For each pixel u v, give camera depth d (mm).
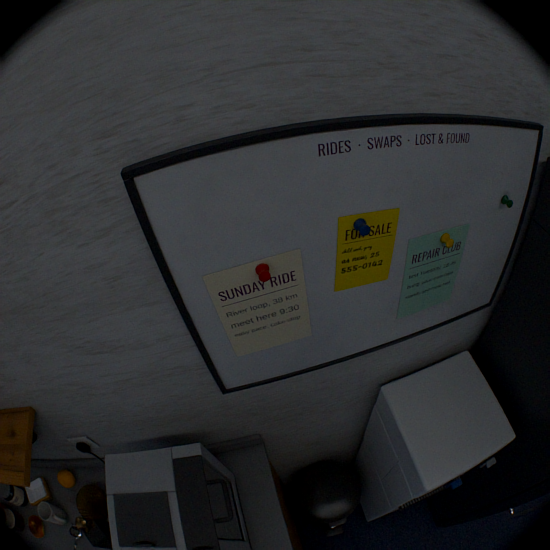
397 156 407
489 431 657
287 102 343
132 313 507
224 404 767
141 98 298
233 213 417
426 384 807
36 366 537
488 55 308
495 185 476
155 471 608
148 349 574
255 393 761
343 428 1091
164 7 227
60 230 375
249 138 348
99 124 302
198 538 487
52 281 423
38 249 381
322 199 432
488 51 303
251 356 631
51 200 343
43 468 895
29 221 349
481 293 702
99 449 847
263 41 284
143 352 576
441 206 485
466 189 470
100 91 275
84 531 612
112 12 211
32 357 517
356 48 303
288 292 534
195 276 471
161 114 318
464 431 681
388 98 357
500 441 625
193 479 587
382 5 259
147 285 477
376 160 406
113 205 378
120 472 605
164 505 547
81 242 398
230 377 665
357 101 356
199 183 377
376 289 584
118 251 425
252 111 343
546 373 547
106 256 425
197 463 614
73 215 368
